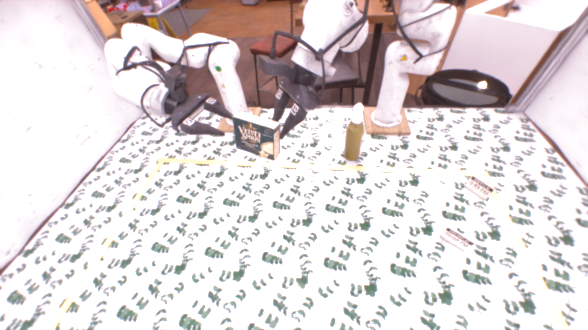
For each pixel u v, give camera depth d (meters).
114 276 0.678
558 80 0.846
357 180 0.829
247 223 0.755
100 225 0.799
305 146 0.967
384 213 0.736
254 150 0.563
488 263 0.614
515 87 1.636
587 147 0.749
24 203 0.779
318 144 0.968
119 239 0.757
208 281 0.646
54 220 0.830
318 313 0.574
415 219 0.713
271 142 0.524
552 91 0.869
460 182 0.786
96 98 0.994
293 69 0.447
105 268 0.697
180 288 0.641
